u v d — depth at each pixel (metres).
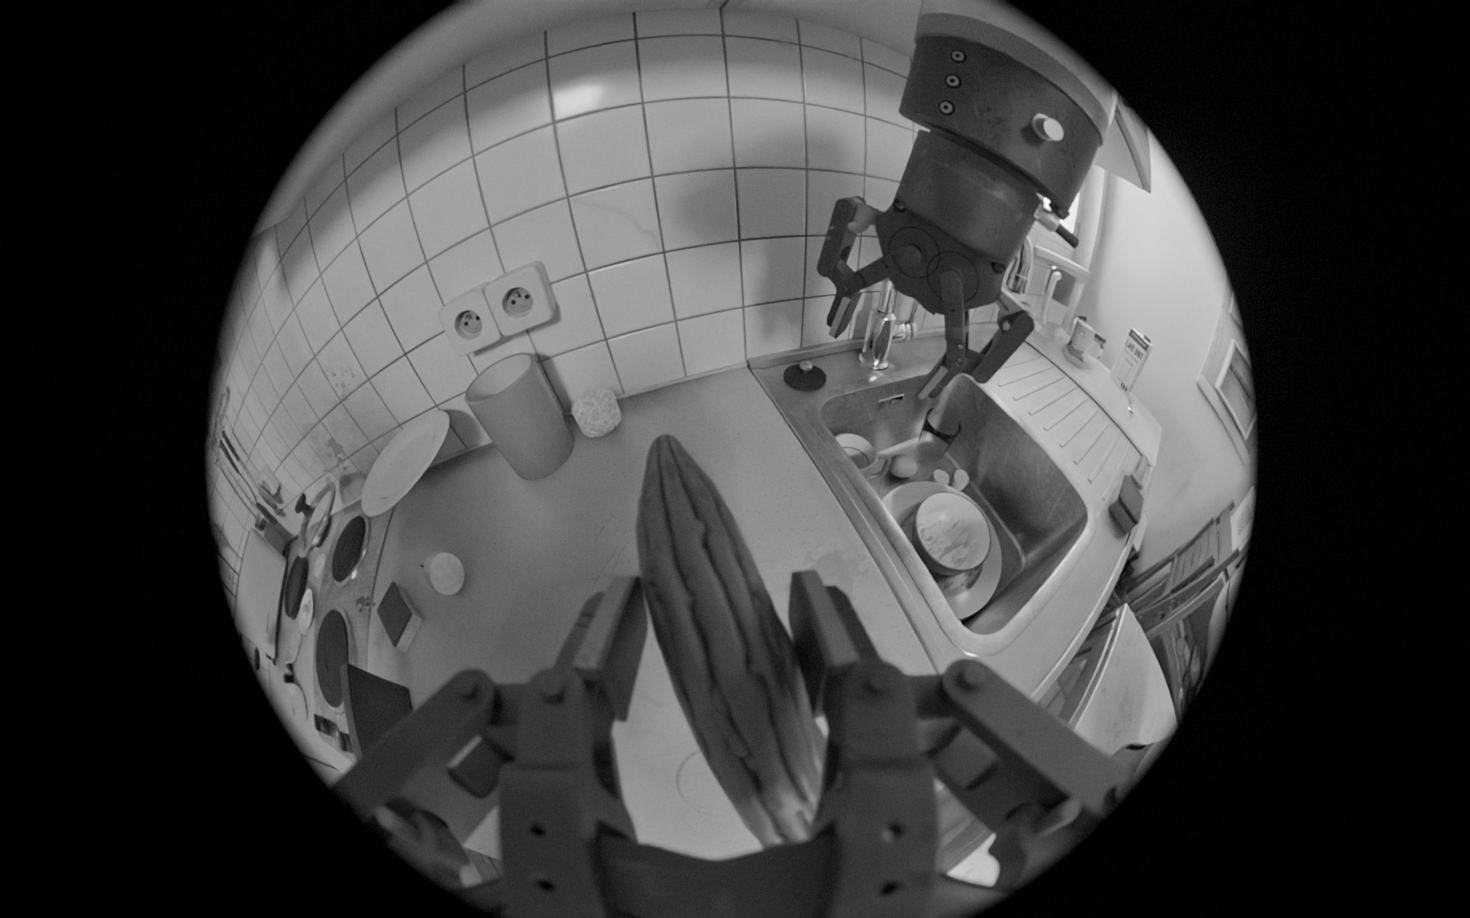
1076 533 0.268
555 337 0.372
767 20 0.125
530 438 0.329
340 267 0.138
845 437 0.503
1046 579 0.229
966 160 0.071
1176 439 0.352
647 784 0.150
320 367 0.189
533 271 0.273
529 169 0.212
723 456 0.378
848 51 0.164
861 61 0.177
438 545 0.301
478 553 0.297
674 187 0.290
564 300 0.344
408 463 0.291
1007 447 0.420
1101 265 0.539
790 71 0.194
